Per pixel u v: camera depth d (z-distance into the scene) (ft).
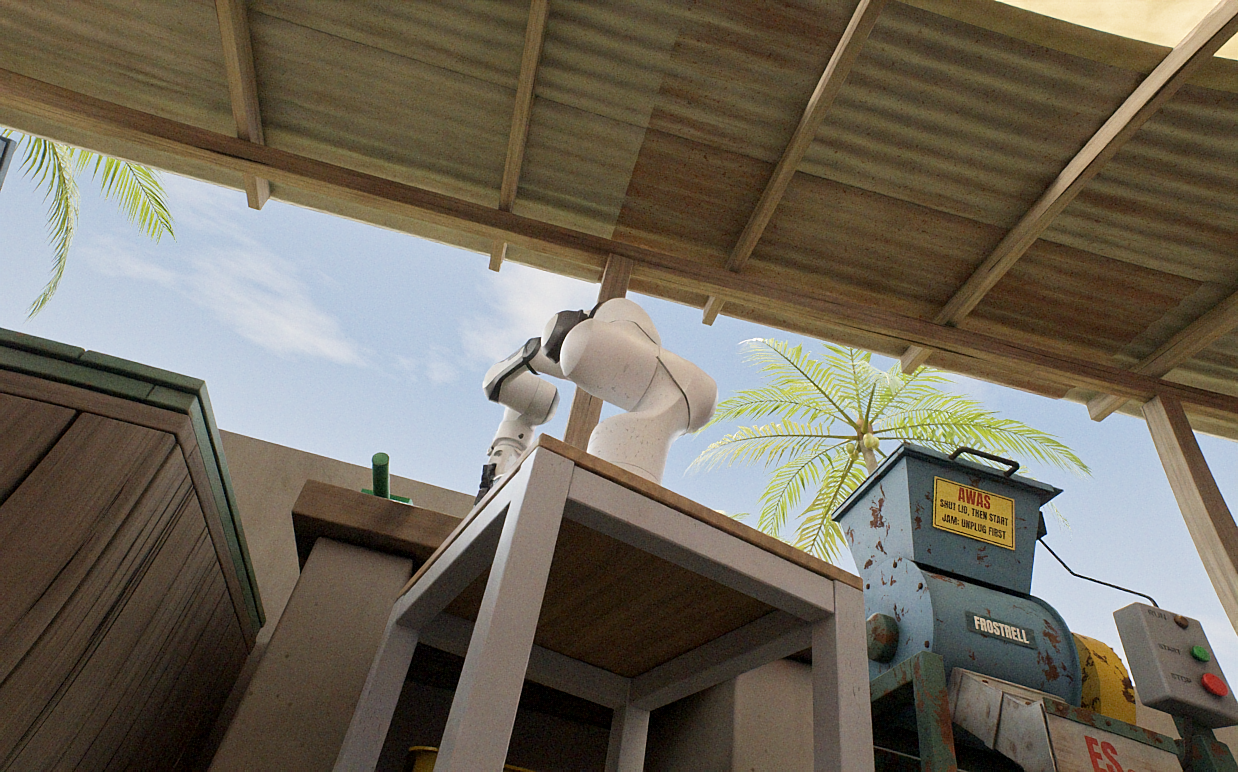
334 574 3.818
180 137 8.492
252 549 5.960
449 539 2.924
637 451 3.296
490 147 8.952
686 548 2.408
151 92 8.802
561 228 9.260
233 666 4.961
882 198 9.067
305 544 4.046
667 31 7.706
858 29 7.217
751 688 4.025
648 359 3.623
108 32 8.348
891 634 5.422
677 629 3.177
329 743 3.392
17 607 2.697
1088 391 11.370
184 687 4.190
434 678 5.394
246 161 8.552
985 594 5.477
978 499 5.913
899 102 8.104
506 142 8.850
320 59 8.294
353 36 8.065
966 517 5.833
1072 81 7.844
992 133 8.308
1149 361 10.546
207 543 3.869
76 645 2.933
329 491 3.894
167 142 8.453
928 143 8.494
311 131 9.024
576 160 8.942
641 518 2.376
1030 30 7.454
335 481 6.453
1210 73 7.698
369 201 8.826
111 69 8.664
